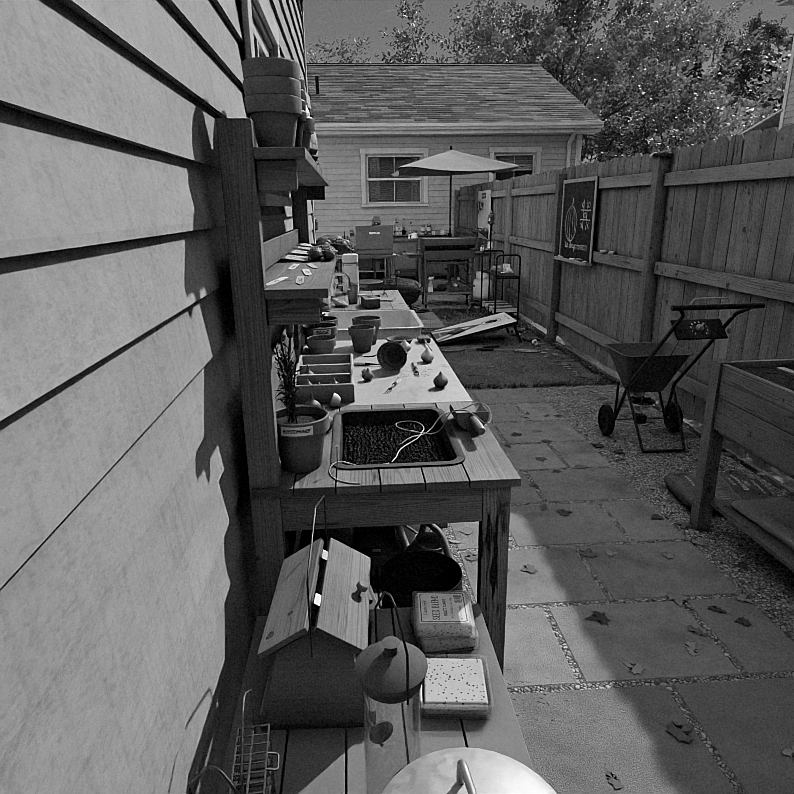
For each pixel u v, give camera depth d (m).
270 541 1.378
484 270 8.564
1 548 0.457
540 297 7.535
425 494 1.376
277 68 1.187
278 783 0.968
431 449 1.633
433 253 8.999
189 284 1.010
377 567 2.153
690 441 3.942
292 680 1.036
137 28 0.805
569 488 3.308
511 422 4.331
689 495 3.047
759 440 2.424
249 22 1.632
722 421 2.660
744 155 3.612
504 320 6.893
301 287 1.233
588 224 5.829
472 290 9.216
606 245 5.562
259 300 1.224
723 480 3.171
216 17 1.349
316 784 0.965
